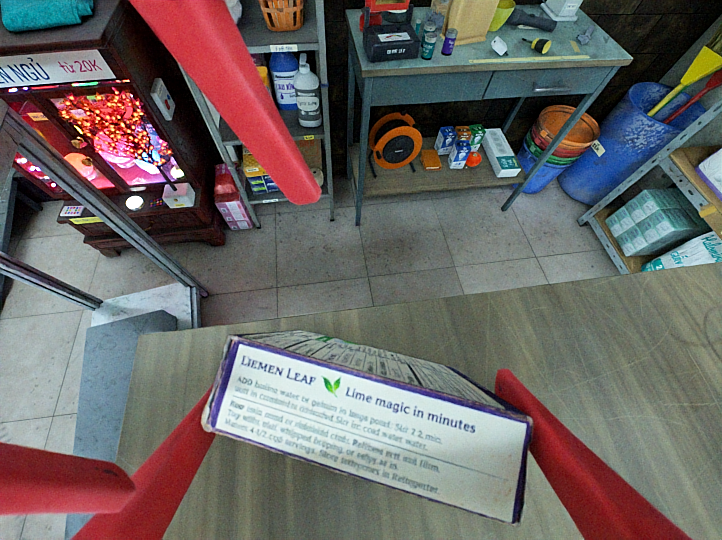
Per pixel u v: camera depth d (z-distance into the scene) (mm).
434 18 907
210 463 232
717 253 1086
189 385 259
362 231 1529
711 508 224
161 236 1335
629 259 1369
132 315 1140
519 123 1554
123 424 243
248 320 1294
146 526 57
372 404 75
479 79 910
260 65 976
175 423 245
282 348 81
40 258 1415
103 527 52
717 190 1032
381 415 74
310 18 857
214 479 227
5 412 1100
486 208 1620
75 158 1137
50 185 1135
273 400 78
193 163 1199
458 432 72
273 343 85
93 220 1186
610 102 1504
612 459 239
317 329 285
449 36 824
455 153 1352
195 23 53
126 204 1206
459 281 1406
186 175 1157
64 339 1236
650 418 254
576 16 991
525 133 1621
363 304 1341
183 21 53
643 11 1129
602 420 253
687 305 305
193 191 1216
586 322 294
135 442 238
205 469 230
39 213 1541
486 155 1474
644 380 269
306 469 232
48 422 1089
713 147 1161
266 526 215
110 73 815
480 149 1493
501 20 905
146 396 254
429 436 72
